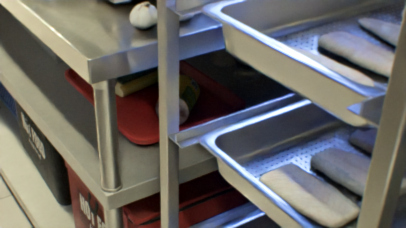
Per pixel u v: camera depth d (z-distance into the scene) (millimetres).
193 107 1379
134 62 983
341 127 1086
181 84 1316
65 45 1007
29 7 1140
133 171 1189
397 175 575
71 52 991
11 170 1990
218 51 1558
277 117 1012
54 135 1312
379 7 985
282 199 900
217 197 1376
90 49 968
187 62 1539
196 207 1355
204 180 1396
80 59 964
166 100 930
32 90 1491
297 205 879
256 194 876
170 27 867
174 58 898
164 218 1073
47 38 1081
